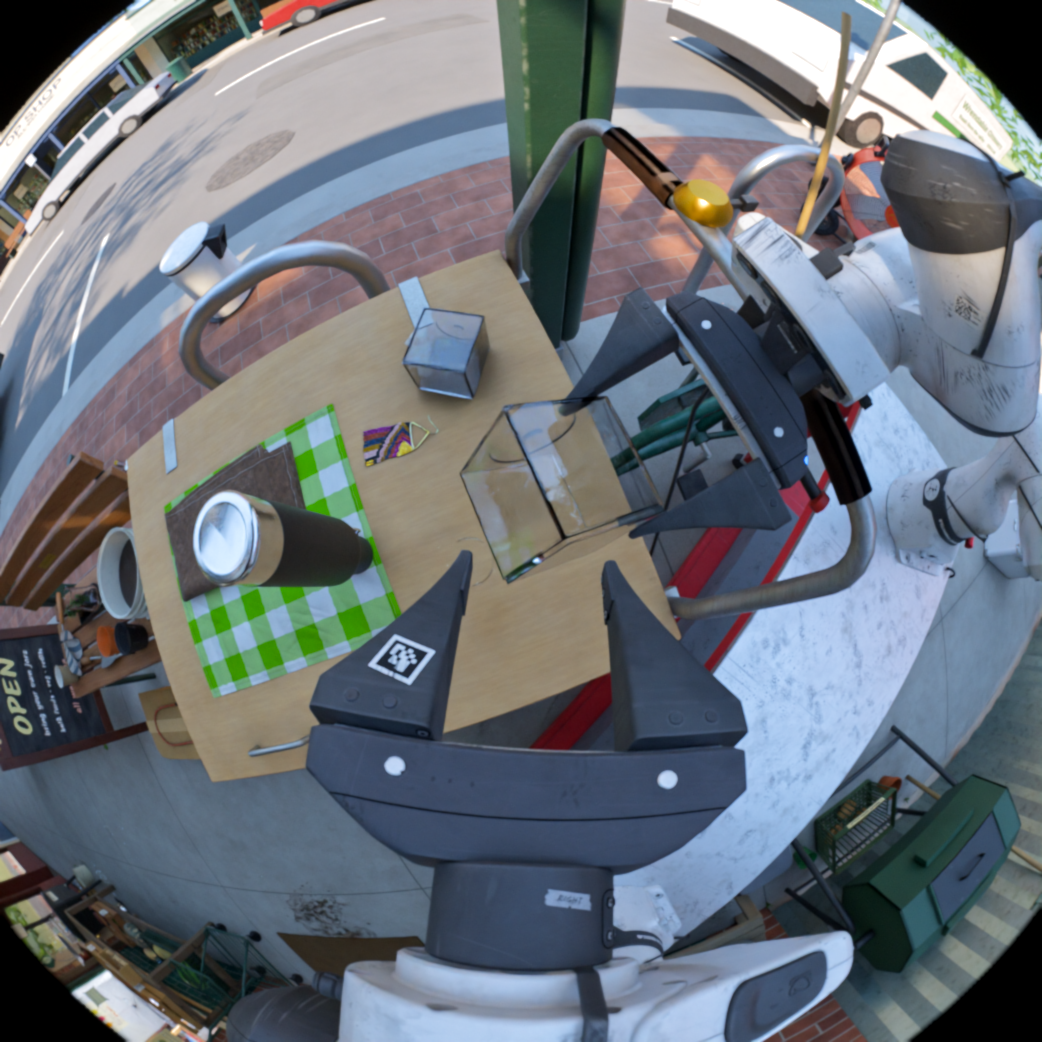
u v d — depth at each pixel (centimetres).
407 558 51.6
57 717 76.3
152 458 55.2
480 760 10.4
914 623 51.7
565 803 9.4
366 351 54.9
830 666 52.1
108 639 78.0
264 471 51.9
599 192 63.0
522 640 50.0
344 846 117.0
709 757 10.3
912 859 48.3
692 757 10.4
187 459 54.7
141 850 114.8
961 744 105.7
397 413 53.7
